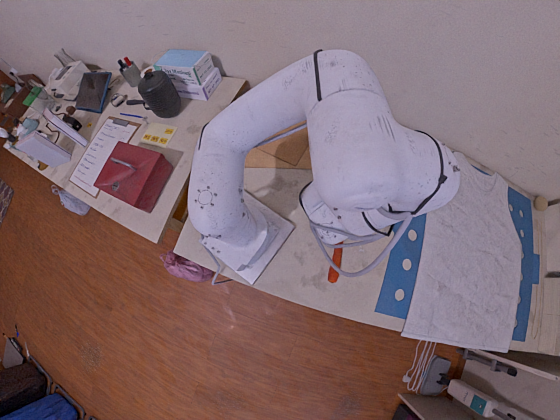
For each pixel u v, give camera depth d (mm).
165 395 970
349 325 1121
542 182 488
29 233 1286
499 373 657
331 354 1071
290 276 499
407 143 132
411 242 512
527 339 397
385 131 129
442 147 146
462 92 423
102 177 493
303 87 179
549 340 350
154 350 1064
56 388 878
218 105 658
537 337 392
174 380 1008
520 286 452
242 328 1125
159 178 538
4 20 435
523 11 177
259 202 538
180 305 1160
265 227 443
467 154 610
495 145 503
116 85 734
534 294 442
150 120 652
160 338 1091
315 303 479
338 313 470
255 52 580
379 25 373
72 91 684
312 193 329
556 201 505
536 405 389
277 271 503
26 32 533
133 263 1232
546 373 299
